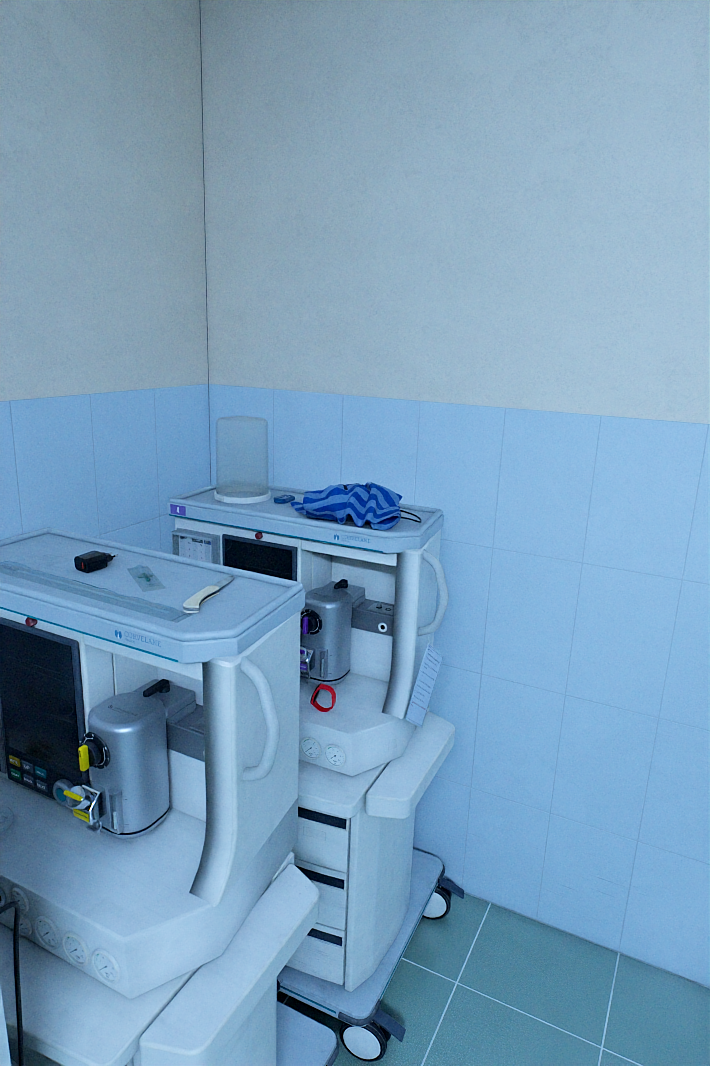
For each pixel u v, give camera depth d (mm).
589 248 1749
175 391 2228
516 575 2029
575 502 1906
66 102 1726
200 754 1262
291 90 2002
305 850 1720
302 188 2055
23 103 1627
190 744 1268
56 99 1701
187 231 2167
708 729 1884
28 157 1659
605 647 1960
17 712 1320
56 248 1764
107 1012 1064
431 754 1737
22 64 1610
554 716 2076
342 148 1974
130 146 1922
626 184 1681
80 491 1950
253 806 1193
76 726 1246
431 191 1891
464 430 2000
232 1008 1077
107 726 1179
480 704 2178
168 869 1196
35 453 1800
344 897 1716
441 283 1935
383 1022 1783
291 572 1769
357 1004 1761
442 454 2047
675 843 1998
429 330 1981
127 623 1107
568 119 1705
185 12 2024
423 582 1690
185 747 1276
